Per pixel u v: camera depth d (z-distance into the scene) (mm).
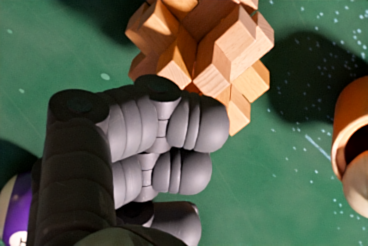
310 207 440
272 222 454
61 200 137
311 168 419
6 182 466
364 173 344
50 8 373
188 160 209
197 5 305
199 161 210
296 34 361
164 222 215
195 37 315
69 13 373
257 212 450
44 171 149
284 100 389
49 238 131
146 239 119
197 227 219
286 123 400
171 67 289
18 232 412
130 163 202
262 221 455
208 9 305
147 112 185
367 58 364
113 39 380
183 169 208
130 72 334
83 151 153
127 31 319
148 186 211
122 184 199
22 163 453
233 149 418
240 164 425
